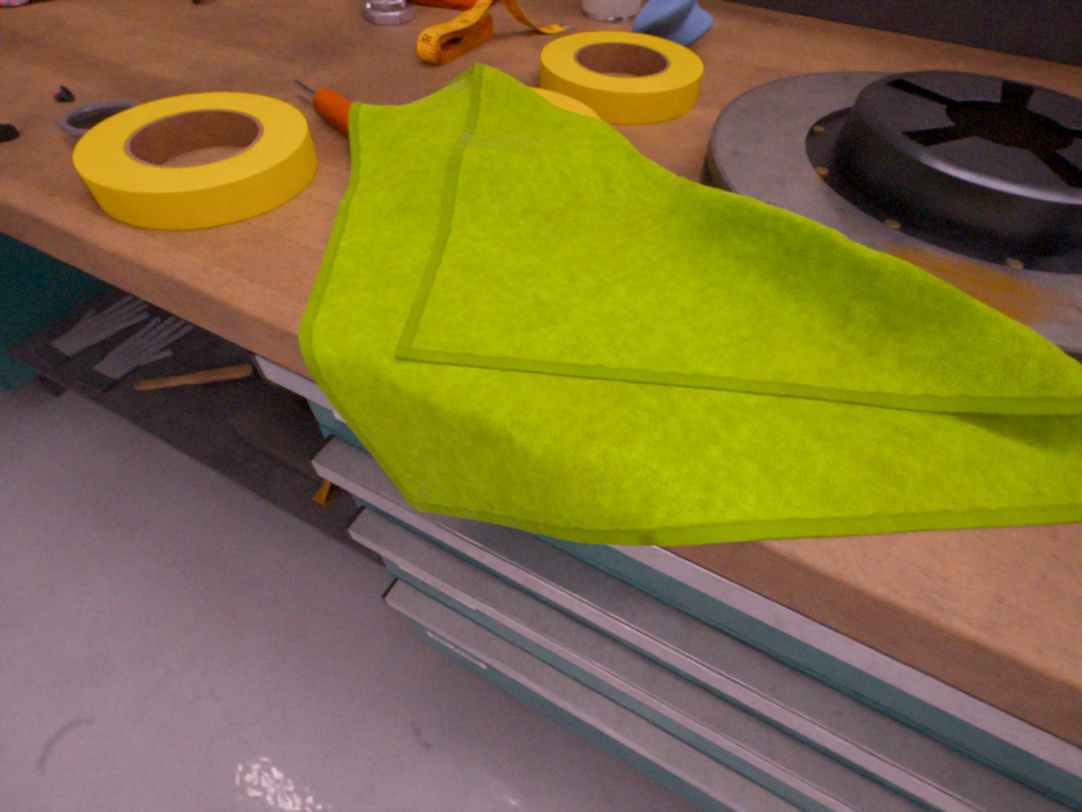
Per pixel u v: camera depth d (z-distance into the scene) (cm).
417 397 25.6
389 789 89.4
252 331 29.8
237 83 46.0
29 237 36.2
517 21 58.4
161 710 95.4
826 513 21.8
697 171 39.3
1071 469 23.6
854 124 33.2
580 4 62.9
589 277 30.5
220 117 37.7
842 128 35.9
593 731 79.1
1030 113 33.5
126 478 124.0
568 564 40.0
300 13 57.6
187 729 93.7
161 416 113.6
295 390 36.1
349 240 32.2
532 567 39.8
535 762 92.5
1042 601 20.0
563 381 25.8
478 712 96.9
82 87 44.5
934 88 35.0
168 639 102.7
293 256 31.4
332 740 93.4
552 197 33.2
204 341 127.7
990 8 55.6
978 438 24.5
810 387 25.8
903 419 25.0
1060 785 30.6
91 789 88.1
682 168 39.5
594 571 39.8
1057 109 33.5
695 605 36.6
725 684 35.9
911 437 24.4
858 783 42.5
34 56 48.1
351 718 95.6
